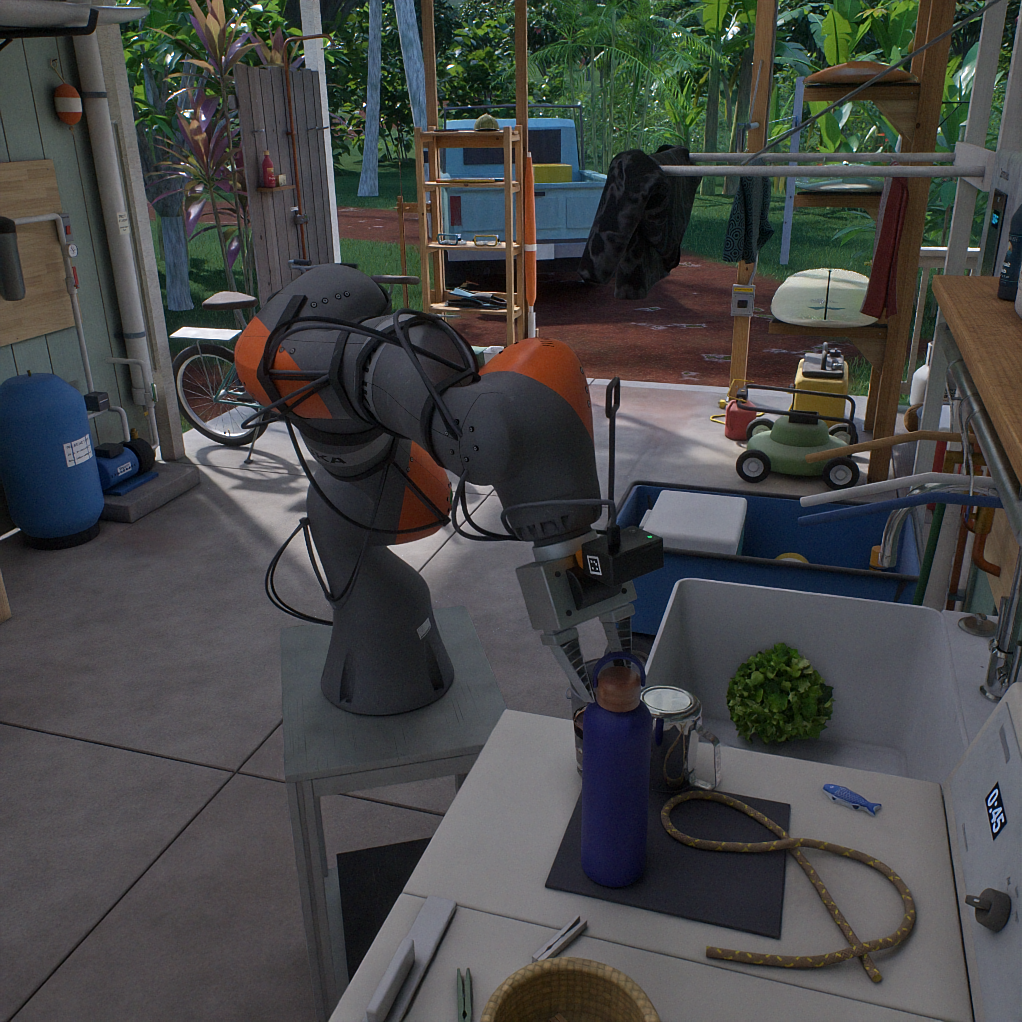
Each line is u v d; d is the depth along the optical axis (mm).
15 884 2346
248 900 2287
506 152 5812
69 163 4400
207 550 4124
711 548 2838
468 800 1216
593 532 999
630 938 1010
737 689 1880
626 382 6533
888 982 955
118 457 4495
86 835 2502
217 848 2450
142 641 3420
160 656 3323
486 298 6287
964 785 1157
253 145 5589
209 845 2461
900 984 952
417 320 1038
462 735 1599
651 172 2268
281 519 4426
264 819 2548
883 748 1894
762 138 5456
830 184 3918
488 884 1084
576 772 1264
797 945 999
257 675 3201
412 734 1604
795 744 1915
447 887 1081
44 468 3976
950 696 1547
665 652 1767
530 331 6399
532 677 3164
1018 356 1080
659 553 927
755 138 5467
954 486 1410
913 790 1221
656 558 927
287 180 5972
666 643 1773
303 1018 1987
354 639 1643
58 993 2053
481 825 1173
